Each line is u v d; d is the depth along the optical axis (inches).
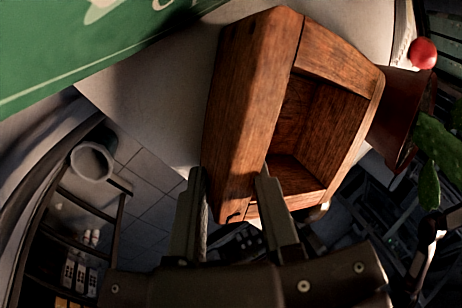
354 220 139.49
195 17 3.95
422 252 9.77
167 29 3.52
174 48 4.66
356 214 66.90
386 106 5.29
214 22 4.54
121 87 4.75
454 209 6.44
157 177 46.75
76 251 28.31
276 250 2.58
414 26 6.16
